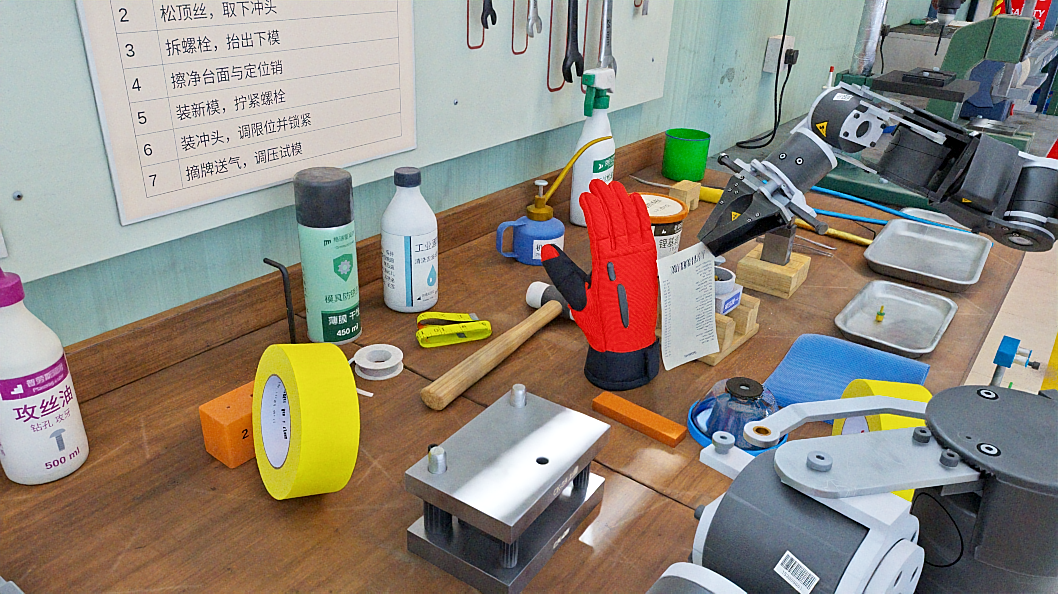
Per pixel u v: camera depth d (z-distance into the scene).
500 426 0.651
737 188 0.840
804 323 1.021
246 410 0.705
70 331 0.775
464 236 1.205
